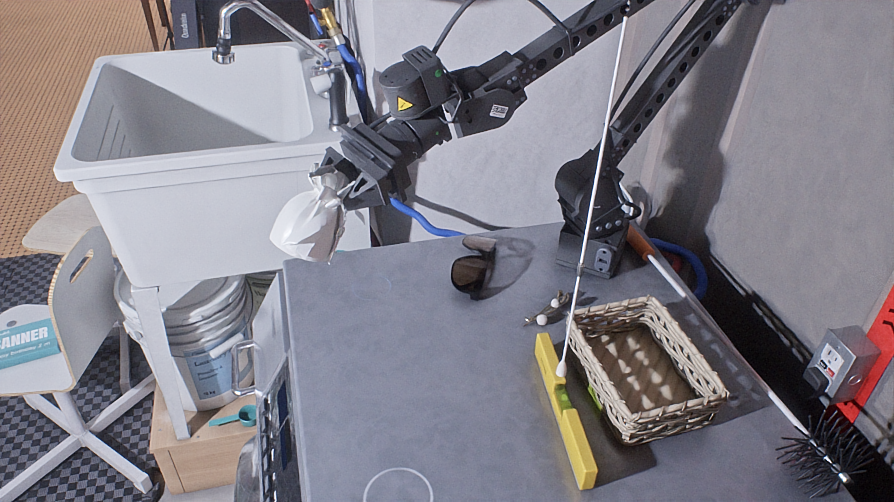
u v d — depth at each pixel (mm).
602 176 1027
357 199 797
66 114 3592
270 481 916
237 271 1488
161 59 1628
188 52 1638
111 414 1991
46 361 1686
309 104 1434
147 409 2067
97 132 1428
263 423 992
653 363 972
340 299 1070
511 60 857
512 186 1625
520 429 883
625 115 1027
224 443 1790
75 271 2564
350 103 1443
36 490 1840
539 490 814
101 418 1968
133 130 1686
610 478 829
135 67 1622
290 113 1777
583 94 1518
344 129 833
